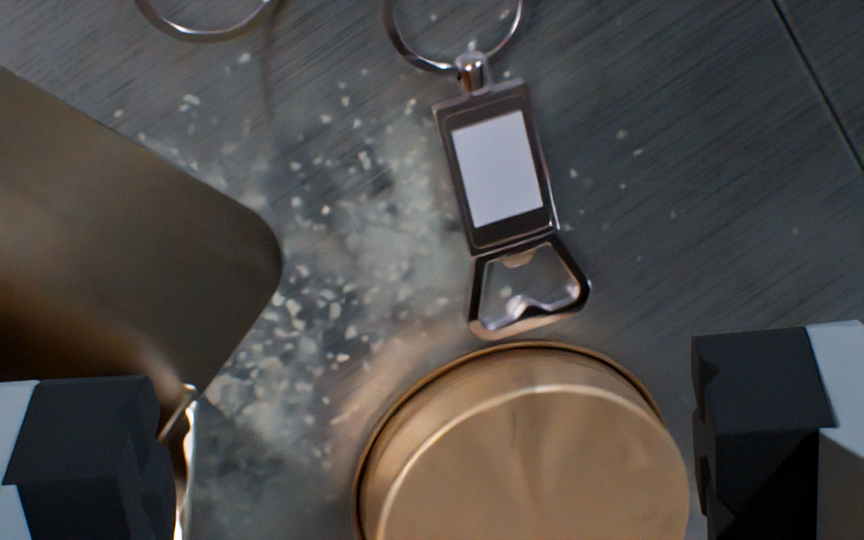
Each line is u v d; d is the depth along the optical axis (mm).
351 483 413
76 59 357
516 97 377
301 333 394
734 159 401
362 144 379
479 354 403
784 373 146
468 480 394
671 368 421
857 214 415
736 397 144
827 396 143
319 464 409
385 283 394
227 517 408
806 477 142
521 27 371
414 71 375
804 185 408
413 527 396
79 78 358
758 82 395
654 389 422
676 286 412
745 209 407
